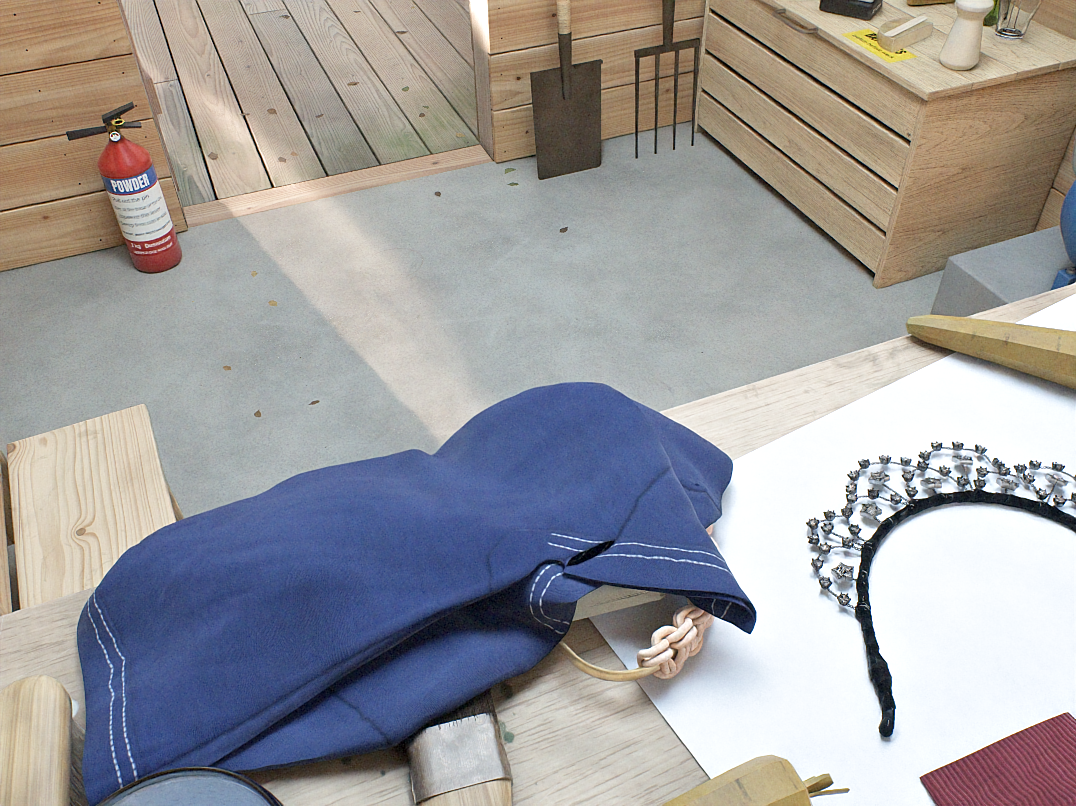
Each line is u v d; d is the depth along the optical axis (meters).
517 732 0.391
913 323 0.566
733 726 0.390
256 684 0.383
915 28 1.916
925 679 0.405
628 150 2.571
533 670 0.413
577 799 0.370
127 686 0.393
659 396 1.843
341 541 0.416
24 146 2.045
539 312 2.047
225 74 2.985
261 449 1.756
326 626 0.397
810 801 0.341
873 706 0.396
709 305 2.054
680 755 0.383
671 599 0.437
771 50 2.230
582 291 2.101
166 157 2.268
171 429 1.800
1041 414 0.523
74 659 0.421
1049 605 0.431
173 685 0.383
